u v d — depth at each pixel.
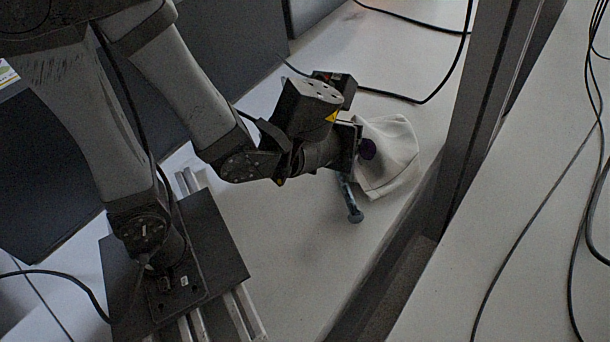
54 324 0.494
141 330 0.436
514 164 0.577
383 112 0.707
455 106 0.556
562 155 0.576
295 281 0.491
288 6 0.872
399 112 0.700
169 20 0.269
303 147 0.444
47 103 0.272
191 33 0.633
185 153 0.703
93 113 0.291
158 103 0.634
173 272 0.479
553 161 0.570
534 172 0.561
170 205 0.443
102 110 0.294
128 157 0.336
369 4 1.043
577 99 0.659
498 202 0.533
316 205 0.575
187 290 0.454
